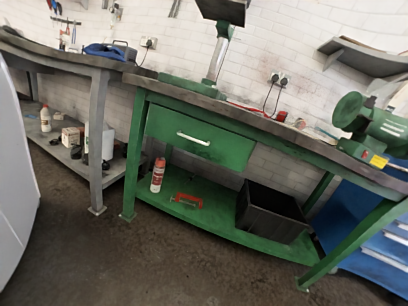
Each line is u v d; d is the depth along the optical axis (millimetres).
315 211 1173
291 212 927
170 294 568
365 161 501
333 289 756
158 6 955
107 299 463
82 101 1422
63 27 1197
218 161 604
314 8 732
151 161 1421
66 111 1538
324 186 971
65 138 939
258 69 962
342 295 736
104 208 861
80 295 443
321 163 504
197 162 1302
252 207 750
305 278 723
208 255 822
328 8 714
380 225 501
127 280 560
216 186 1182
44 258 493
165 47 1057
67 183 905
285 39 850
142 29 1045
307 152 506
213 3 508
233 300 610
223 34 720
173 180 1074
